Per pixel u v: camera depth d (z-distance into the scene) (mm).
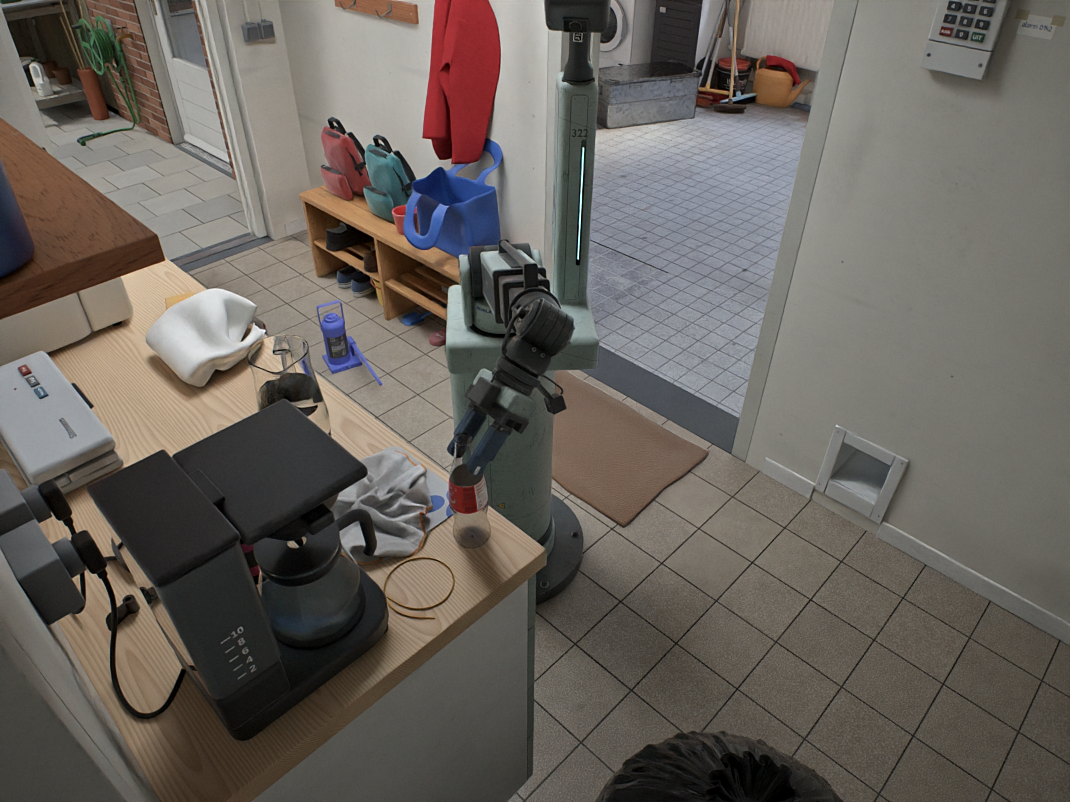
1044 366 1747
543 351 1027
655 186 4603
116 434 1343
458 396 1821
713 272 3716
